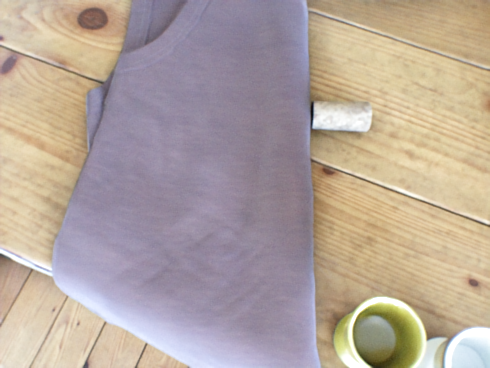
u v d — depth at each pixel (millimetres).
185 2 436
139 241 352
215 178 372
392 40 428
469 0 444
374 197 376
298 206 354
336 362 334
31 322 1170
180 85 401
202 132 385
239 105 395
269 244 347
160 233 355
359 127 381
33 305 1184
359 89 410
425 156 389
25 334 1160
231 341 330
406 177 383
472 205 375
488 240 365
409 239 365
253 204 363
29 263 1028
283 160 365
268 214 354
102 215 352
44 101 404
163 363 1141
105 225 350
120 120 387
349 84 412
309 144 379
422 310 347
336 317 345
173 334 339
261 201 361
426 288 352
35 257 358
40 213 370
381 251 362
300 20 415
